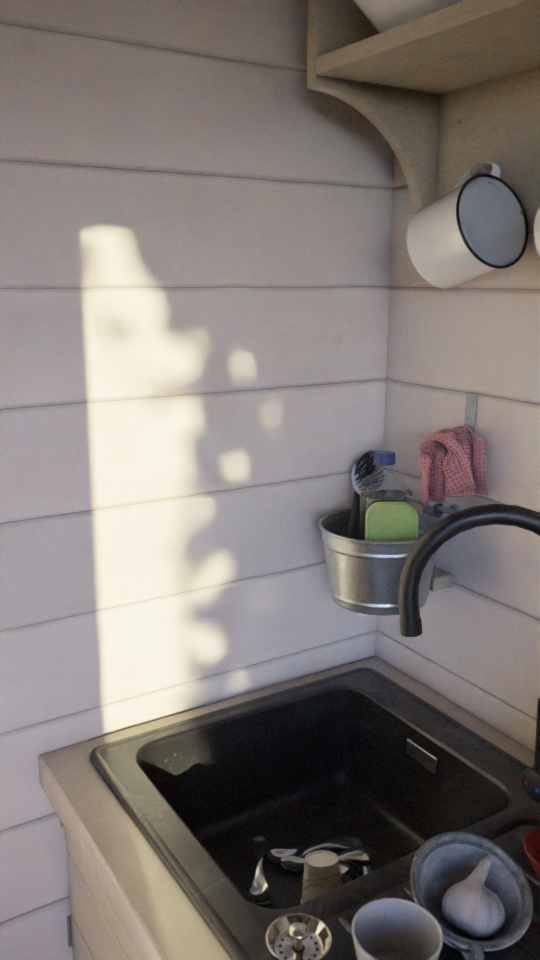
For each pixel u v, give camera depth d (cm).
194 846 91.6
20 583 104.6
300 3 108.4
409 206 119.8
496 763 107.5
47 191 96.5
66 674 110.6
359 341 124.8
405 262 122.0
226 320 112.3
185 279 107.9
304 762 126.8
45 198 96.5
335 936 79.7
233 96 106.1
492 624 115.9
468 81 102.9
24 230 96.0
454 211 95.8
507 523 90.9
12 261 96.1
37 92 93.7
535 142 98.2
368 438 129.7
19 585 104.6
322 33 99.3
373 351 126.6
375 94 104.9
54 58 93.9
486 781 105.5
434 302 117.9
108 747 110.8
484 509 91.1
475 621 118.7
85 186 98.7
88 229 99.9
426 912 75.1
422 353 121.3
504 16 77.3
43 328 99.5
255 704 122.1
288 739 124.5
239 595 122.9
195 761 116.3
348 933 80.1
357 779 128.7
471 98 105.7
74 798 101.0
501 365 108.7
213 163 106.7
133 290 104.6
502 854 81.1
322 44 99.6
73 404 103.7
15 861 112.4
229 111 106.3
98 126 98.1
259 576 124.7
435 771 112.9
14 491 101.7
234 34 104.6
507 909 79.5
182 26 100.9
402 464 128.1
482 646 118.2
